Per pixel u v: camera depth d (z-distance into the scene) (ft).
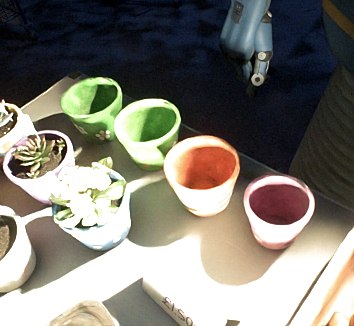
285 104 5.686
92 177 1.648
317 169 3.132
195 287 1.530
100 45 7.379
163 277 1.570
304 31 6.825
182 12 7.792
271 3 7.581
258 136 5.342
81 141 2.412
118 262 1.840
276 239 1.655
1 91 6.813
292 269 1.710
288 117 5.506
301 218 1.684
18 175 1.956
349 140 2.713
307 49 6.477
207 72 6.417
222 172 1.984
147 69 6.685
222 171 1.981
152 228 1.938
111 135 2.328
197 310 1.481
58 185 1.705
